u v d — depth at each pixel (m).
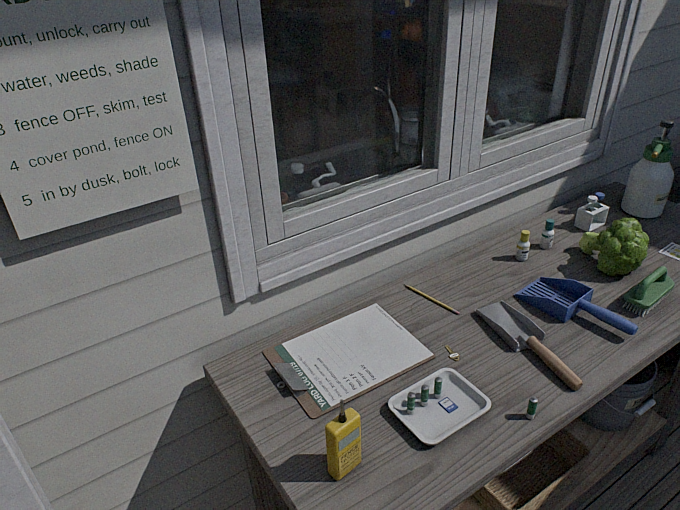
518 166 1.553
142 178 0.924
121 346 1.075
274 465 0.955
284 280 1.217
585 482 1.671
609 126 1.713
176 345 1.150
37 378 1.003
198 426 1.290
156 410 1.196
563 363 1.100
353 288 1.386
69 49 0.781
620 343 1.183
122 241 0.980
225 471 1.417
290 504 0.902
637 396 1.722
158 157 0.924
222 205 1.043
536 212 1.715
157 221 1.001
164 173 0.942
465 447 0.972
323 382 1.111
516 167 1.550
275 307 1.262
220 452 1.374
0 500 0.438
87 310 1.000
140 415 1.177
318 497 0.900
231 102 0.969
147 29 0.827
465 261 1.472
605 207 1.576
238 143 1.013
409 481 0.919
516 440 0.981
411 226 1.380
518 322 1.242
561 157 1.639
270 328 1.283
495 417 1.026
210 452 1.353
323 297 1.338
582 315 1.266
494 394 1.074
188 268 1.083
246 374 1.144
